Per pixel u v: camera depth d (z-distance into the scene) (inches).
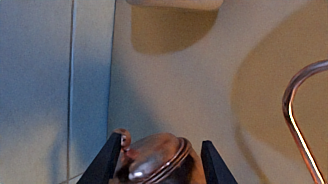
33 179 10.92
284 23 8.89
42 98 10.50
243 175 10.38
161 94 11.77
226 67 10.13
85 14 11.31
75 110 12.02
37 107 10.40
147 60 11.88
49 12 9.94
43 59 10.17
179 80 11.22
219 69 10.28
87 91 12.36
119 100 13.03
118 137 6.84
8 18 8.76
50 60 10.43
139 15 11.76
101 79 12.93
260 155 9.94
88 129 12.93
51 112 10.99
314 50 8.54
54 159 11.61
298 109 9.05
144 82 12.13
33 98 10.18
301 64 8.80
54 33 10.32
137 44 12.03
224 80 10.24
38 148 10.82
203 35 10.41
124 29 12.28
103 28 12.31
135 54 12.17
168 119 11.77
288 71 9.04
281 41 9.02
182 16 10.74
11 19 8.85
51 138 11.26
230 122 10.36
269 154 9.76
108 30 12.59
